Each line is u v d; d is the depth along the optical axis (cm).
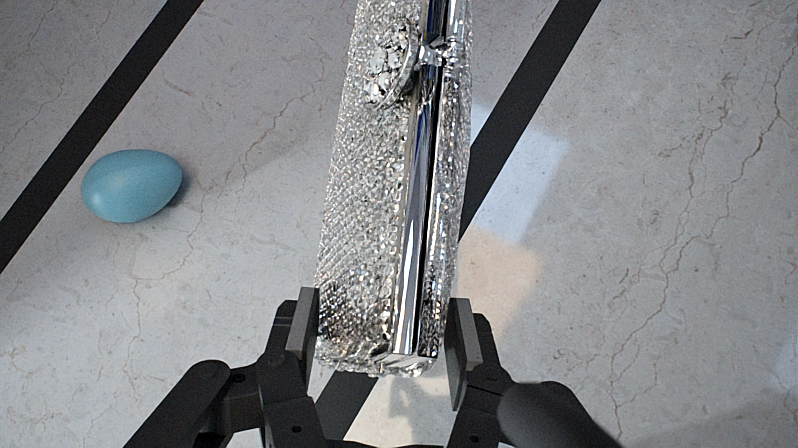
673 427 40.3
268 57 51.4
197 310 45.7
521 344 42.8
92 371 45.1
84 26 54.1
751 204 44.0
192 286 46.3
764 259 42.8
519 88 48.4
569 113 47.4
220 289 46.0
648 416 40.7
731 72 47.1
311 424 13.7
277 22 52.3
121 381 44.7
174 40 52.8
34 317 46.8
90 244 48.1
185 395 14.7
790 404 40.1
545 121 47.4
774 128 45.5
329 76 50.3
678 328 42.1
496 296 43.9
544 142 46.9
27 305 47.1
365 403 42.6
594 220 44.8
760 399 40.3
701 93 46.8
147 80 51.9
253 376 16.3
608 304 43.0
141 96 51.5
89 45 53.5
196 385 15.1
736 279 42.6
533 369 42.2
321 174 47.9
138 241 47.8
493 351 18.4
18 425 44.5
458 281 44.5
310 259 46.0
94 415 44.2
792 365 40.7
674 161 45.5
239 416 15.9
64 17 54.6
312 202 47.3
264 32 52.1
